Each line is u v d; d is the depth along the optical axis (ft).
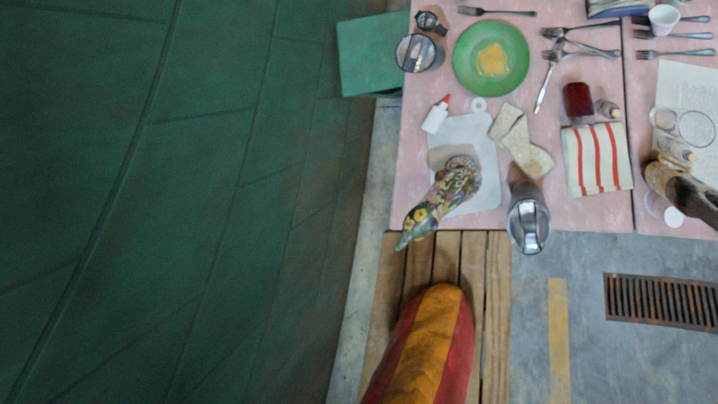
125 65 1.814
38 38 1.582
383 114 4.415
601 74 2.167
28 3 1.561
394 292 3.732
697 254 4.066
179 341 2.237
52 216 1.667
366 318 3.983
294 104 2.901
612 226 1.989
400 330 3.148
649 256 4.060
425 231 1.500
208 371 2.455
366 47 3.112
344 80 3.053
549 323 3.944
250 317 2.695
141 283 1.994
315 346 3.537
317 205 3.304
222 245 2.382
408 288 3.736
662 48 2.198
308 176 3.138
